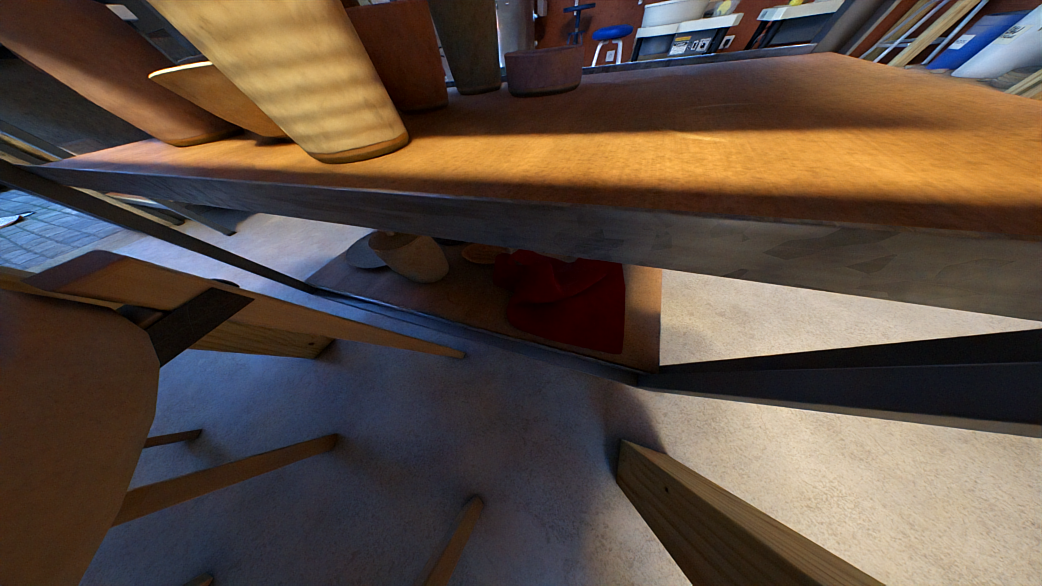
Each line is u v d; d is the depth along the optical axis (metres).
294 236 0.912
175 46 0.969
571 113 0.143
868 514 0.282
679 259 0.063
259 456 0.290
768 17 1.359
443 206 0.072
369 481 0.356
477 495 0.330
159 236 0.288
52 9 0.135
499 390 0.428
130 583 0.308
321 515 0.335
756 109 0.111
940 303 0.051
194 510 0.354
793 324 0.456
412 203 0.075
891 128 0.081
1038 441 0.310
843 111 0.097
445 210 0.073
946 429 0.328
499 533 0.304
